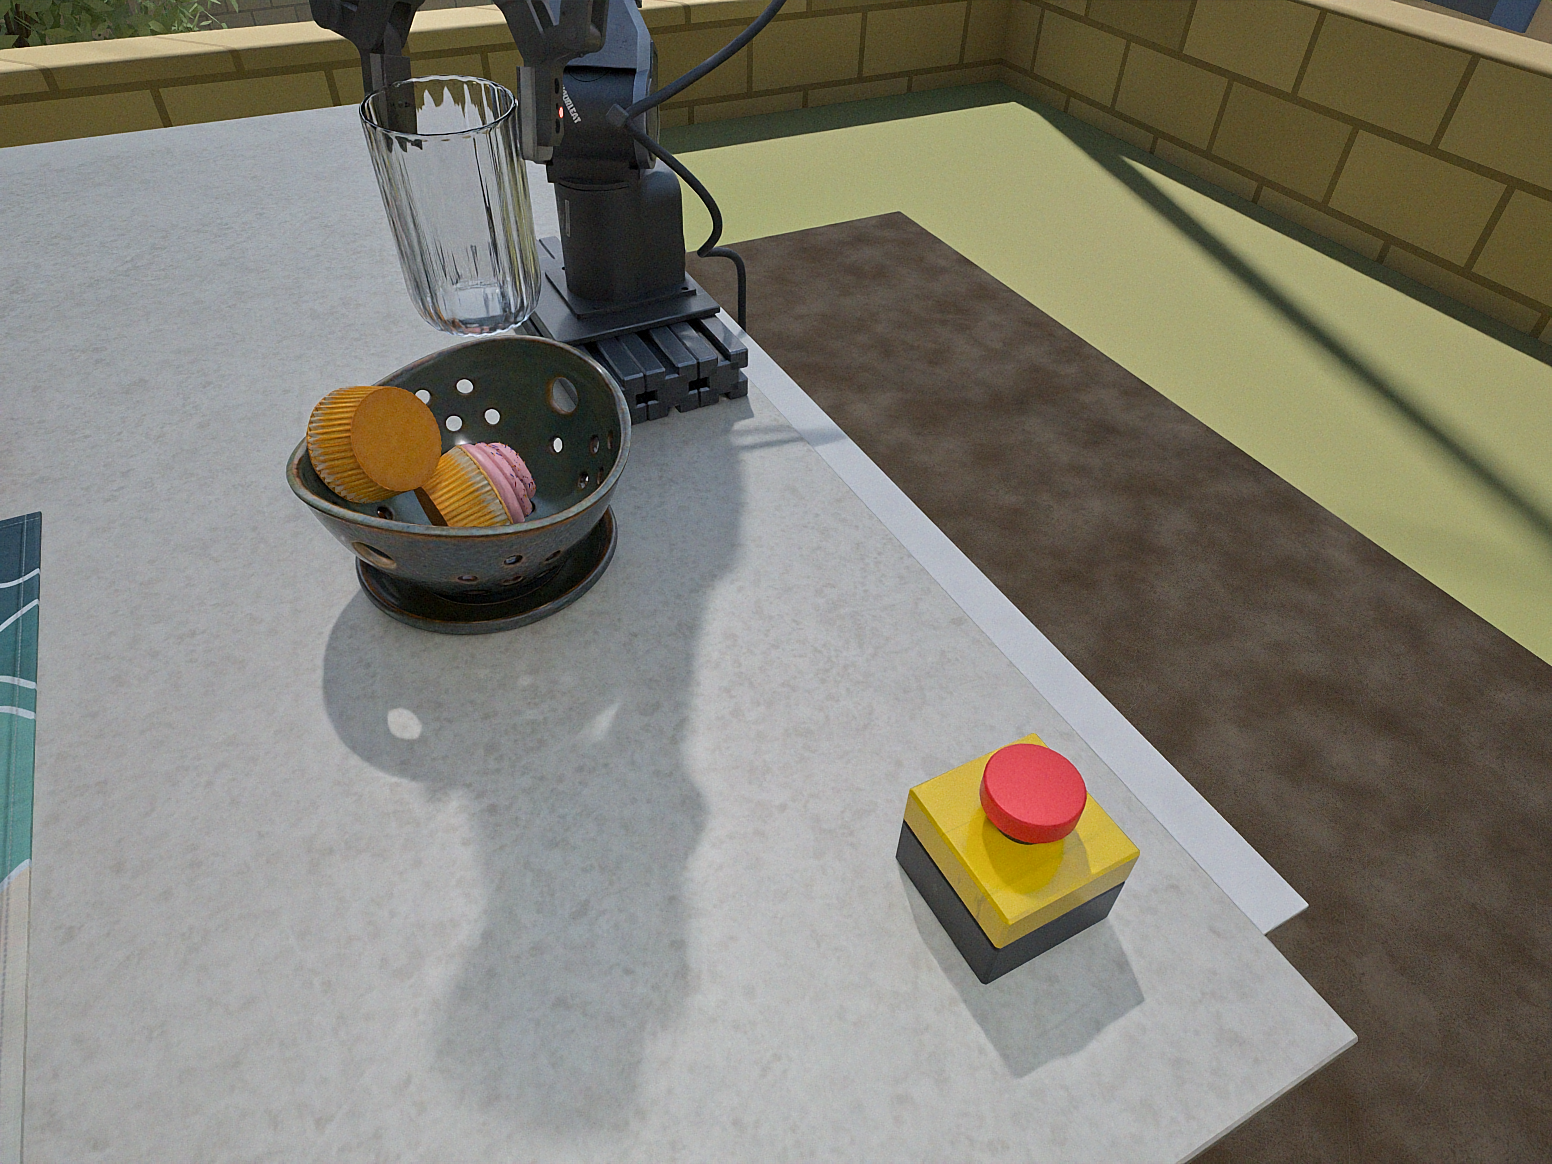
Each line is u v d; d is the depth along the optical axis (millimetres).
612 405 546
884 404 2327
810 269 2841
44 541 584
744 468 655
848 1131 359
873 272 2837
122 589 556
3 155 1021
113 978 394
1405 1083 1224
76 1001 387
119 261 852
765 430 688
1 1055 369
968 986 400
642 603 558
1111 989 401
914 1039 384
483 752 479
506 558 480
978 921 384
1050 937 400
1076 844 388
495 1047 378
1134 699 1673
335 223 919
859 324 2609
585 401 572
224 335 764
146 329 768
